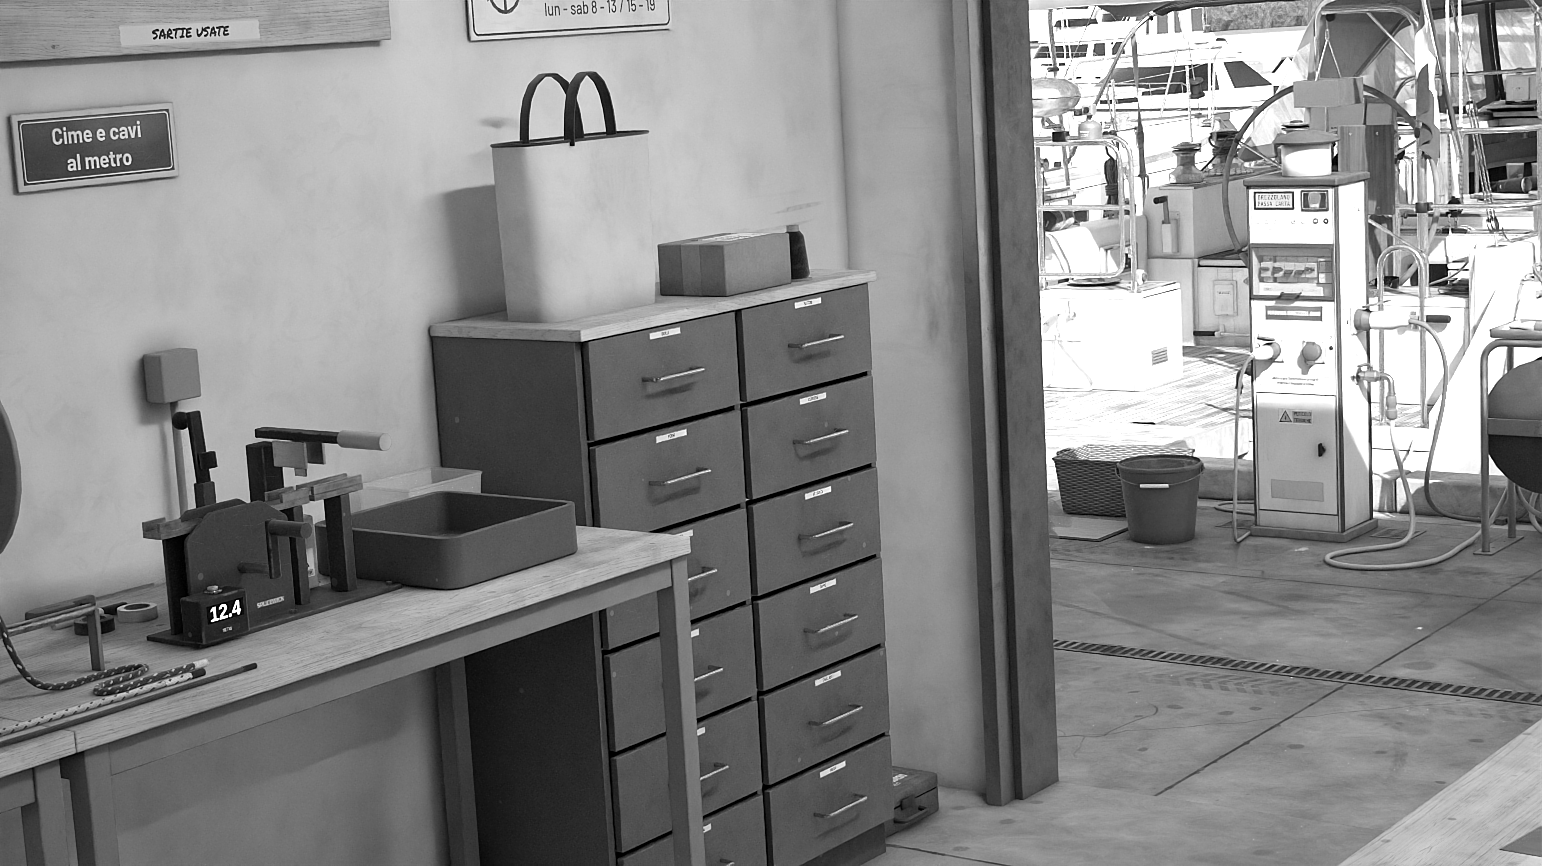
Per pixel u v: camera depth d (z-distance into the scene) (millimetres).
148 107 4113
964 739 5777
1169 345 11683
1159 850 5316
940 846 5420
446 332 4641
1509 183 10611
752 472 4885
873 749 5273
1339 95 10553
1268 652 6855
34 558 3989
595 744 4595
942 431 5676
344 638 3732
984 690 5641
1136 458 8452
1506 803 2694
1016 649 5647
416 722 4699
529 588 4006
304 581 3930
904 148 5613
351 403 4524
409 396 4641
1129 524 8341
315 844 4508
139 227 4122
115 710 3382
